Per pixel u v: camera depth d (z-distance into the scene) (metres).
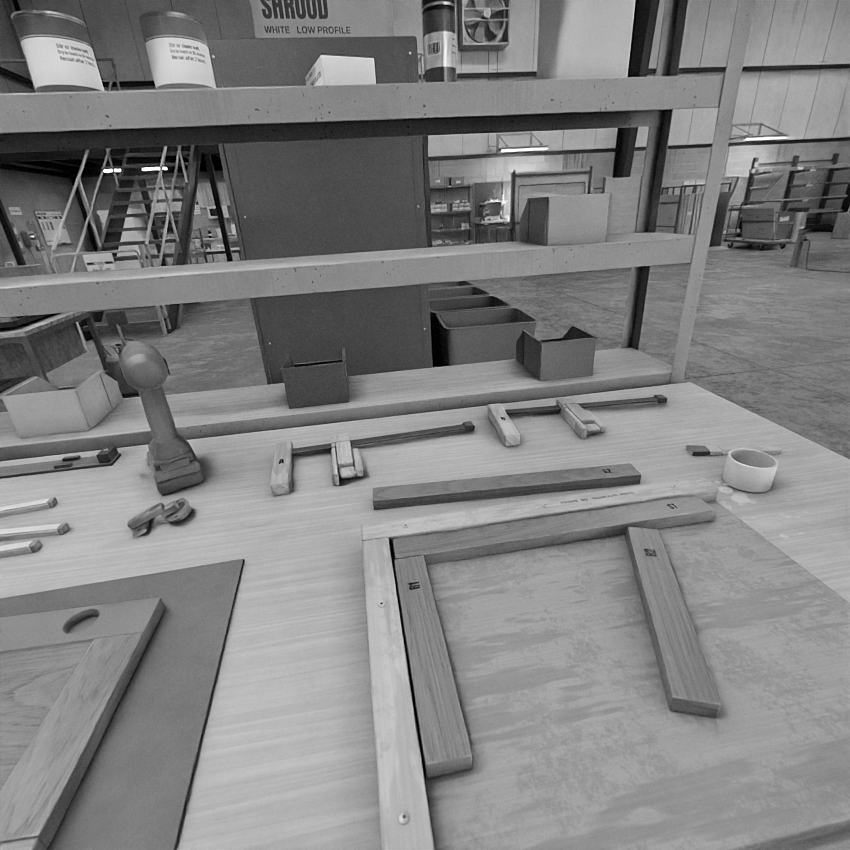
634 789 0.358
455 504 0.743
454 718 0.396
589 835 0.333
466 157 12.007
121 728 0.436
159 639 0.527
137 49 10.243
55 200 10.183
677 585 0.516
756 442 0.871
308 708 0.449
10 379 3.714
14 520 0.770
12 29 9.684
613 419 0.994
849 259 8.704
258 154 2.064
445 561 0.597
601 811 0.346
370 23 2.107
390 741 0.379
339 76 0.854
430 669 0.439
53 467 0.921
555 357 1.150
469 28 11.025
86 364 4.929
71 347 3.626
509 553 0.606
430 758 0.368
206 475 0.871
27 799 0.369
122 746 0.421
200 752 0.417
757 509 0.689
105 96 0.783
